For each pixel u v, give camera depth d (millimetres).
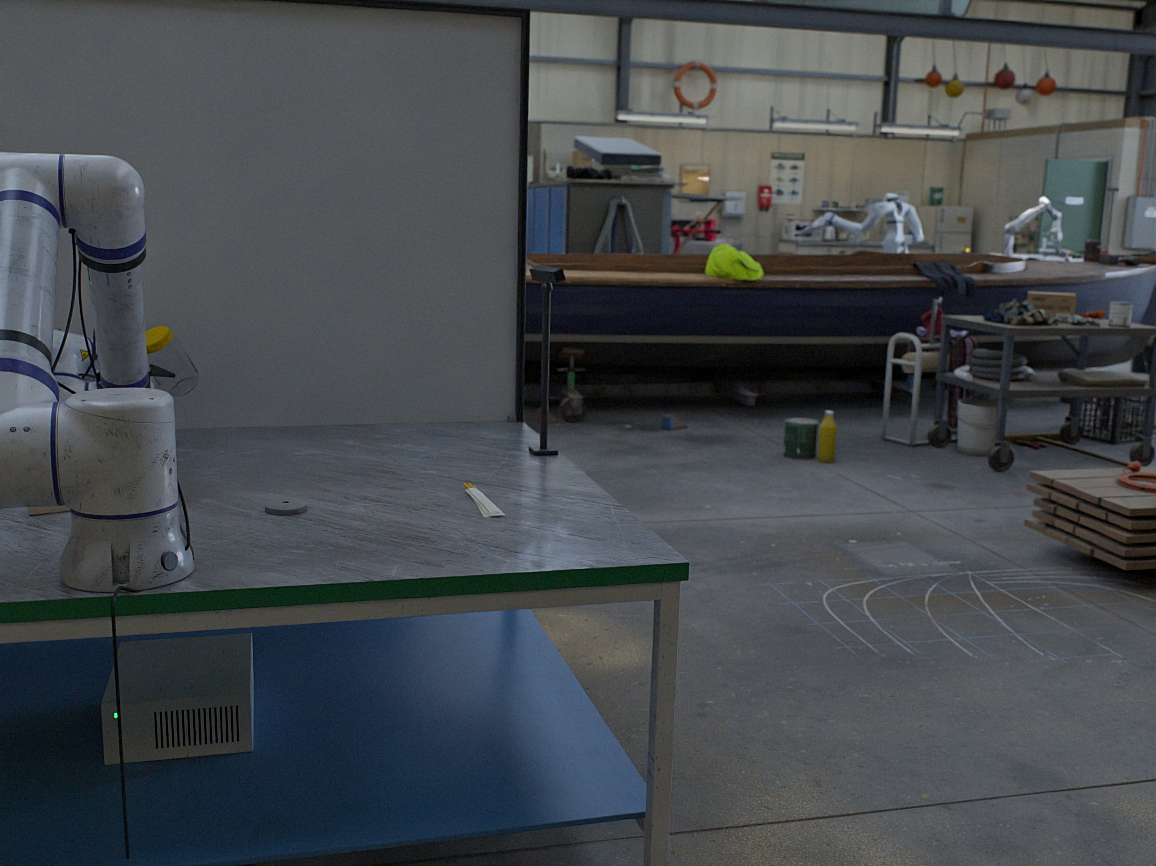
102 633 1701
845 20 7619
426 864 2264
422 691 2525
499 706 2460
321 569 1833
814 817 2478
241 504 2212
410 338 3028
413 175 2950
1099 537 4117
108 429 1670
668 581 1917
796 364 7471
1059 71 17054
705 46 15737
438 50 2906
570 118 15502
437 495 2319
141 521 1713
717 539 4568
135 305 2277
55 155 2048
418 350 3040
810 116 16282
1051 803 2557
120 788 2073
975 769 2709
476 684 2570
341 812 2013
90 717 2353
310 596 1763
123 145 2758
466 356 3077
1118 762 2758
